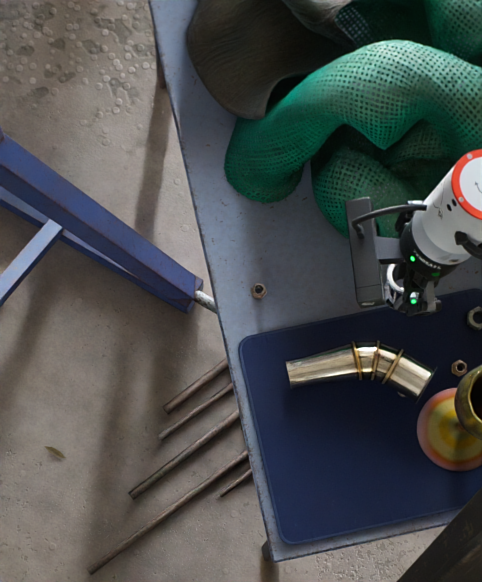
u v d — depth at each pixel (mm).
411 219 1802
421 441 2036
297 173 2092
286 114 1975
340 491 2030
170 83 2112
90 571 2719
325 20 2023
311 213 2087
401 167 2053
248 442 2042
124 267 2514
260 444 2038
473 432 1776
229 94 2081
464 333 2061
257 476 2036
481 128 1905
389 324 2062
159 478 2744
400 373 2000
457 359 2056
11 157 1995
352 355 2005
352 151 1997
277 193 2087
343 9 2097
